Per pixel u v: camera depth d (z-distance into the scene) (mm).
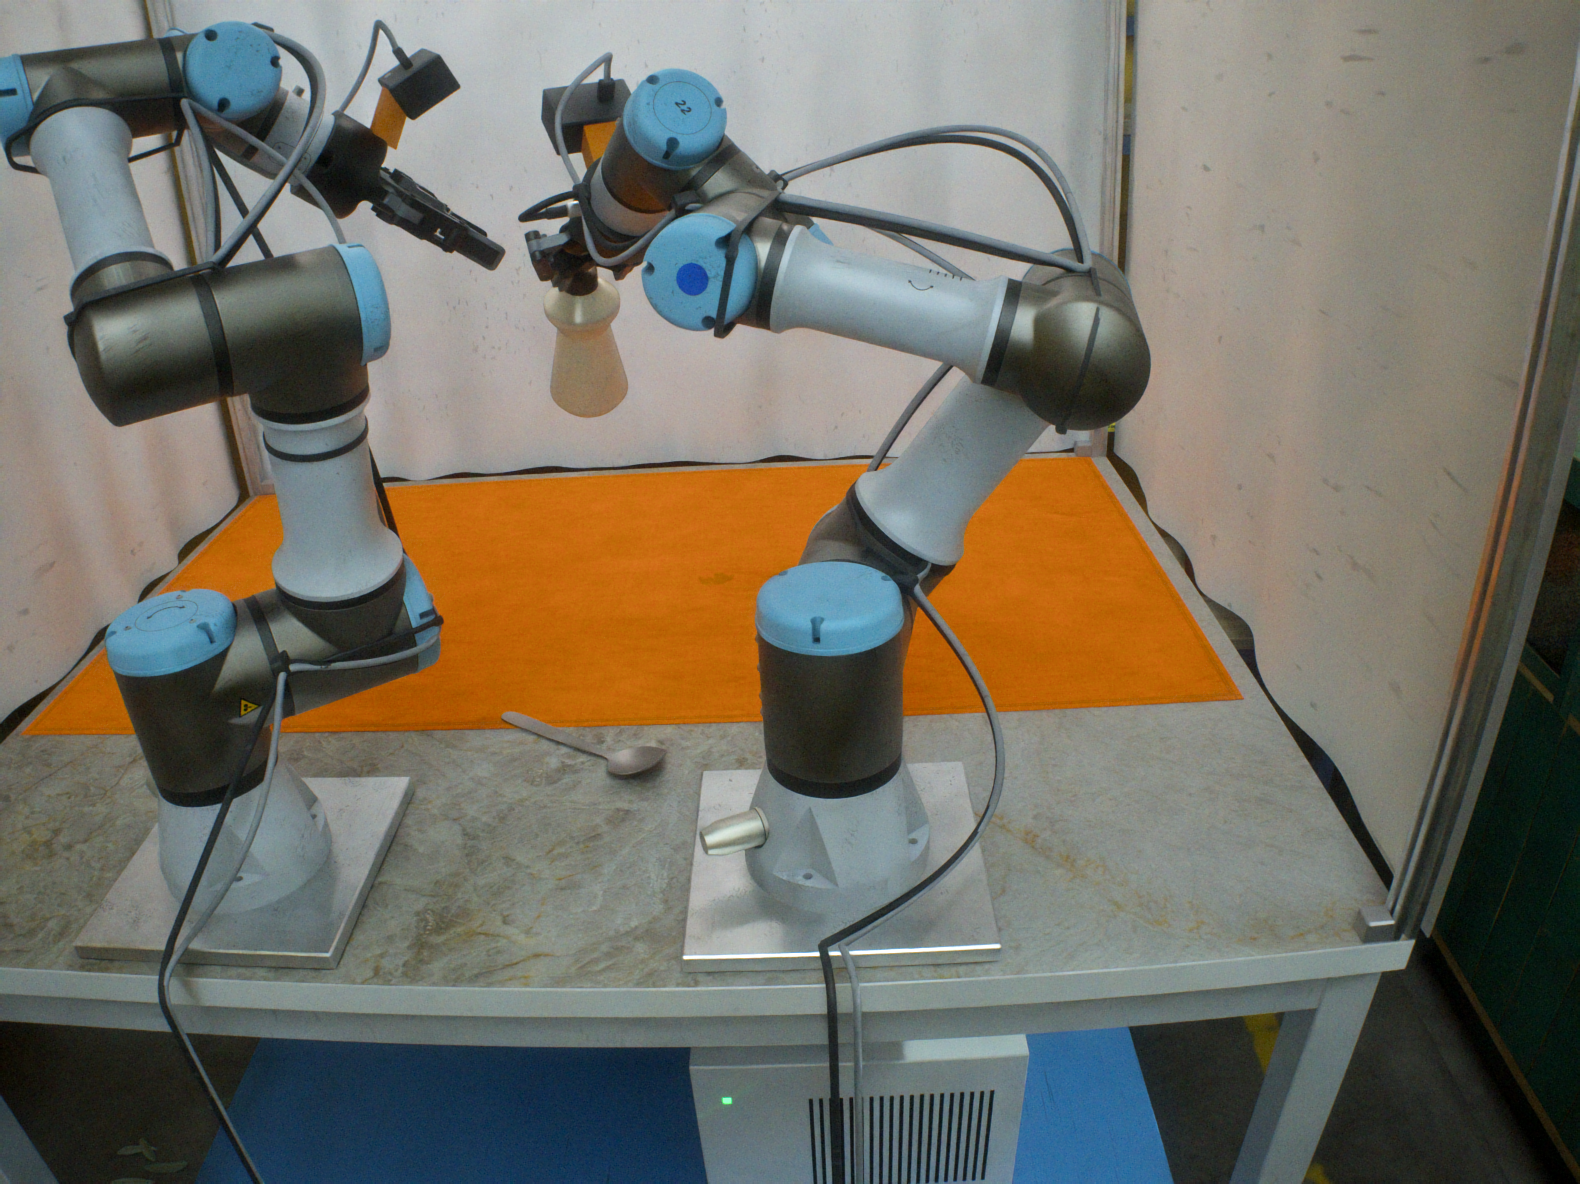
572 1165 1244
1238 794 842
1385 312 735
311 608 724
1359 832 2017
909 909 734
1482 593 583
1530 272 558
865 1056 1063
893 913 692
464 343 1448
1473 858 1530
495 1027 735
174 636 679
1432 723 694
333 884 772
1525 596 580
